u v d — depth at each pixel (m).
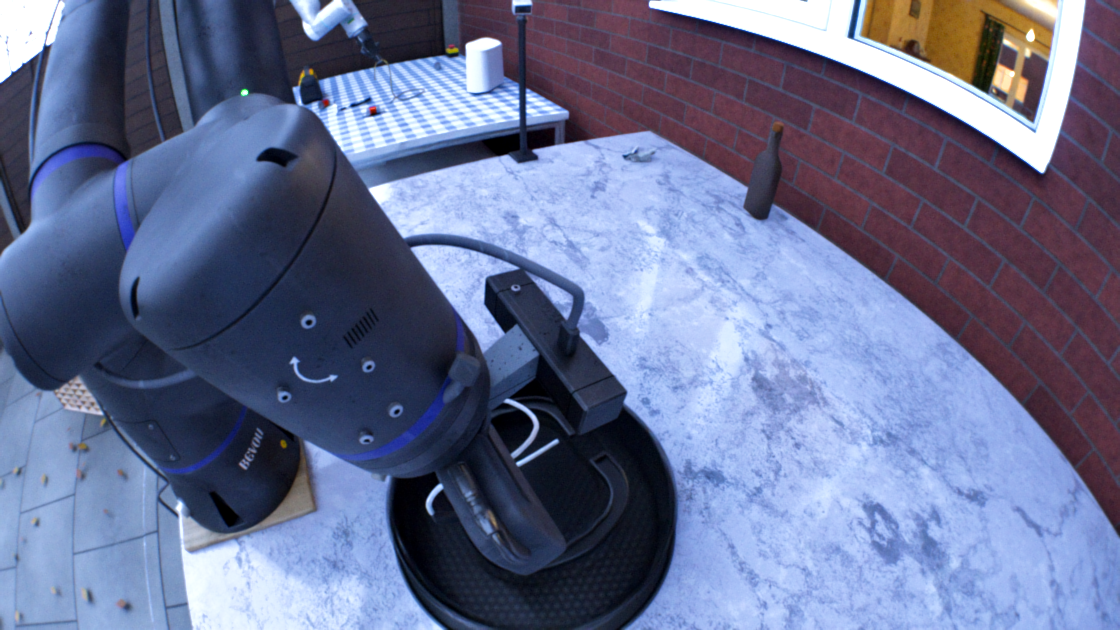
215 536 0.402
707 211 1.000
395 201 0.995
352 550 0.433
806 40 0.840
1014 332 0.638
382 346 0.156
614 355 0.668
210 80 0.306
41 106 0.124
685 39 1.210
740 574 0.431
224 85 0.312
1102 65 0.266
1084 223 0.430
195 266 0.094
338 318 0.136
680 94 1.326
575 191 1.040
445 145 1.614
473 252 0.848
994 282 0.663
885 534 0.449
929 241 0.787
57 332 0.130
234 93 0.319
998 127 0.561
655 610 0.405
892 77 0.697
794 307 0.764
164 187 0.163
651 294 0.774
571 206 0.987
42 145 0.122
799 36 0.884
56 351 0.133
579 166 1.146
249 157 0.110
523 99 1.060
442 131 1.576
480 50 1.806
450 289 0.767
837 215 0.992
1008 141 0.521
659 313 0.739
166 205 0.119
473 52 1.806
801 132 0.999
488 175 1.095
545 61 1.986
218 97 0.313
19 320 0.107
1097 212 0.394
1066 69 0.377
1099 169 0.362
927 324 0.744
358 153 1.453
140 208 0.155
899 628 0.354
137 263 0.102
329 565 0.416
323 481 0.492
